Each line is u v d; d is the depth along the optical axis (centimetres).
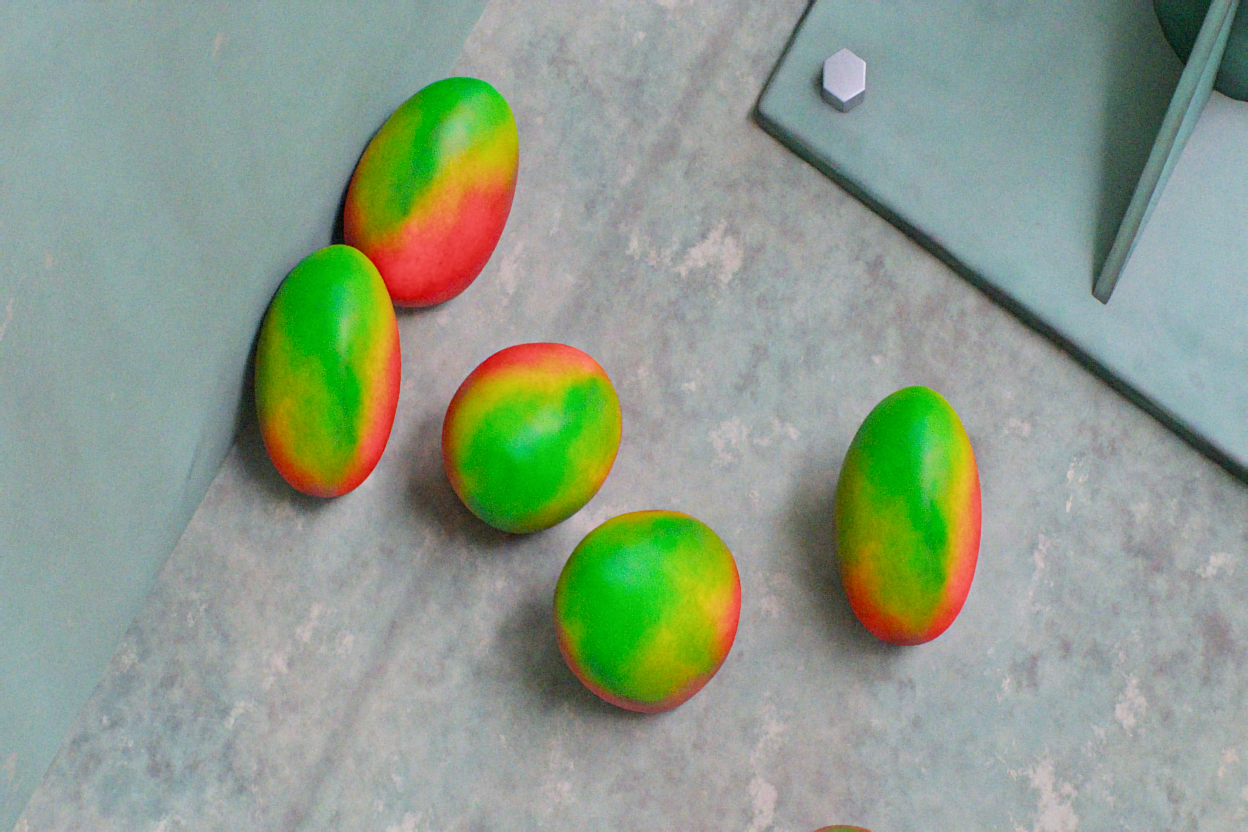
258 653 132.7
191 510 134.0
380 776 131.1
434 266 132.5
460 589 133.5
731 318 137.2
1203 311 135.9
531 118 140.1
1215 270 136.5
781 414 135.8
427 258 132.1
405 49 134.1
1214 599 133.2
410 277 132.6
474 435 127.1
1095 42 139.8
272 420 130.0
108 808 130.7
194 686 132.3
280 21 119.4
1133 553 133.9
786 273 137.8
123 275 115.8
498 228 134.1
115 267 114.8
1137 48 139.7
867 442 127.7
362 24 127.9
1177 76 139.3
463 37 140.7
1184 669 132.3
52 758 131.2
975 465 128.5
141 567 131.3
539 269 137.9
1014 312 136.9
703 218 138.6
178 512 132.6
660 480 134.9
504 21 141.6
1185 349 135.4
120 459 123.6
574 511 130.5
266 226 127.6
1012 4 140.4
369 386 129.0
